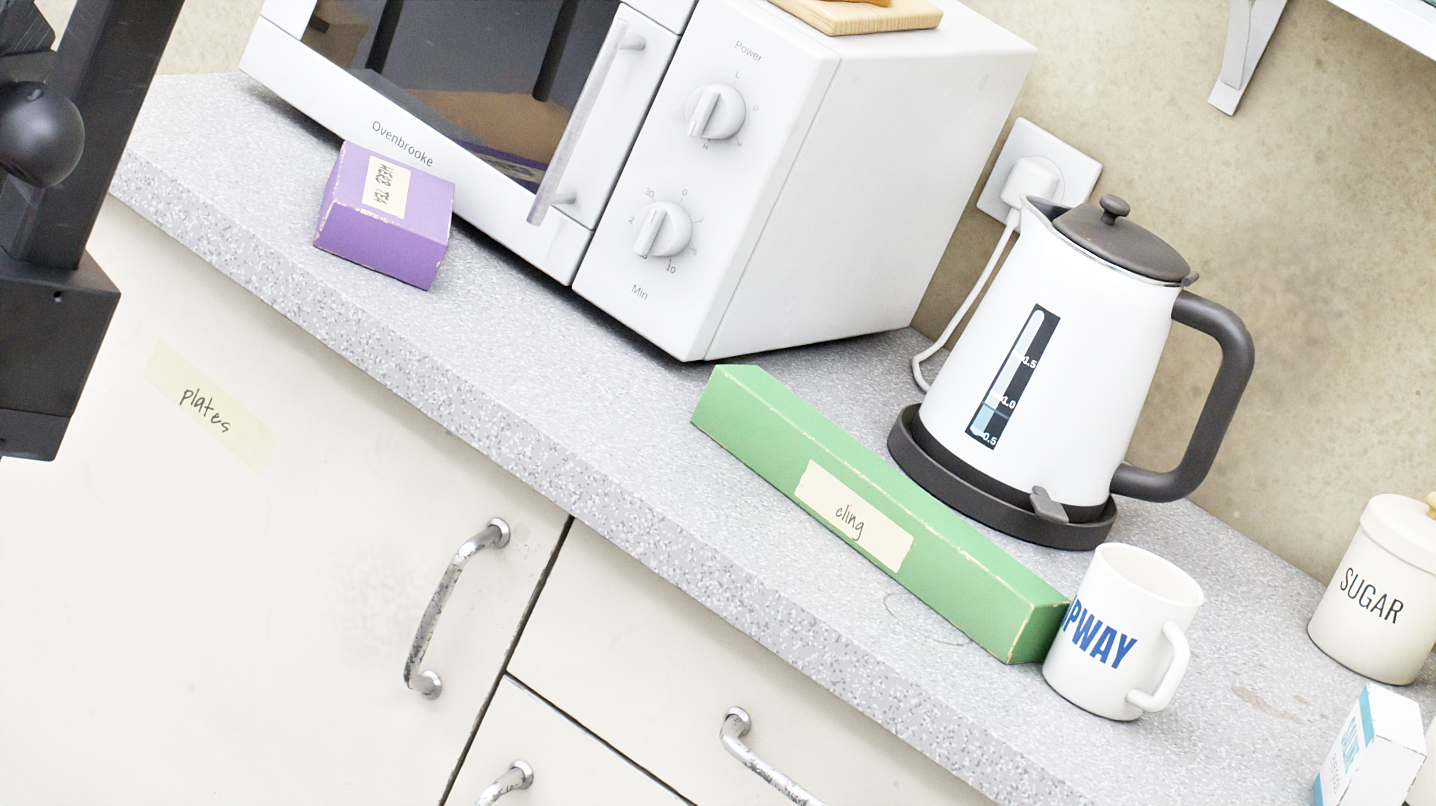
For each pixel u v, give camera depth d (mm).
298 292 2713
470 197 2903
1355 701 2793
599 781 2644
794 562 2588
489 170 2895
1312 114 3021
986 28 3057
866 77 2834
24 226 1822
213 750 2802
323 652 2754
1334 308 3013
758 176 2786
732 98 2780
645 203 2830
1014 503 2819
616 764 2637
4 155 1672
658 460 2657
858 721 2548
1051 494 2822
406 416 2718
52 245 1832
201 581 2805
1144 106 3089
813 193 2856
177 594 2816
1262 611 2893
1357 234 3004
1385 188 2993
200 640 2806
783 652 2529
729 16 2797
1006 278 2847
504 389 2658
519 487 2673
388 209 2774
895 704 2490
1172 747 2562
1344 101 3009
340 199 2751
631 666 2631
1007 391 2814
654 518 2575
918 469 2834
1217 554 2973
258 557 2781
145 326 2828
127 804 2841
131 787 2839
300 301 2712
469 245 2905
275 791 2775
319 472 2754
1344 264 3009
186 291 2810
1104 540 2882
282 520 2770
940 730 2474
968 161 3063
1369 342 2999
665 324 2823
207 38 3528
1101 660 2546
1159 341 2836
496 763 2684
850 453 2688
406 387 2669
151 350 2826
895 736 2535
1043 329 2807
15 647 2891
